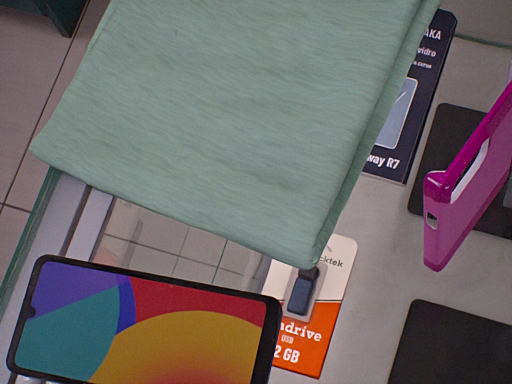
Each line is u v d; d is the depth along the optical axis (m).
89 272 0.602
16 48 1.793
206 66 0.637
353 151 0.597
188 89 0.634
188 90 0.634
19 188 1.700
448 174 0.444
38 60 1.778
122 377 0.578
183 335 0.581
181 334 0.581
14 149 1.726
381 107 0.614
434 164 1.333
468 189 0.501
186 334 0.581
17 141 1.730
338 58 0.623
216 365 0.572
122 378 0.578
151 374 0.576
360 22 0.628
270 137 0.613
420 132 0.989
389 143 0.982
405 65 0.617
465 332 1.254
